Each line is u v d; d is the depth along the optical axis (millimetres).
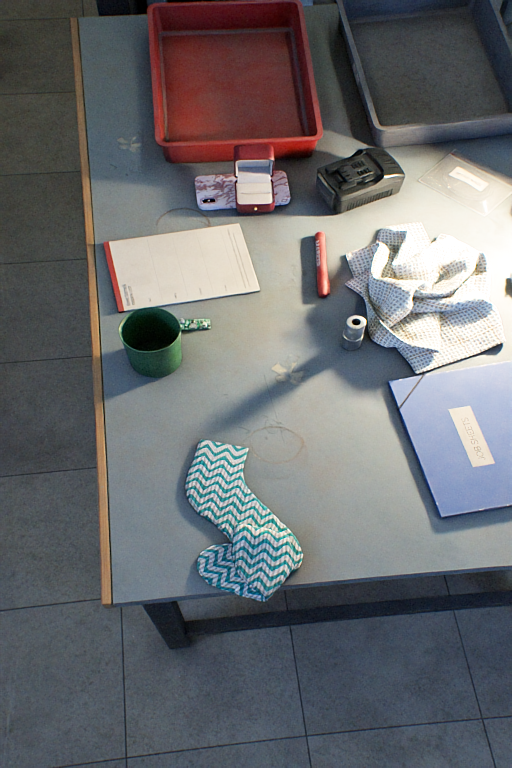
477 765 1714
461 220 1423
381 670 1791
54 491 1969
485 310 1313
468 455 1208
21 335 2171
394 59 1598
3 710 1748
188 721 1740
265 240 1399
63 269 2272
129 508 1171
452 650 1813
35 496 1962
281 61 1592
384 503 1180
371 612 1691
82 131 1506
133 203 1431
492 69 1586
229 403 1252
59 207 2372
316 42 1620
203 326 1308
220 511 1166
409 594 1866
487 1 1596
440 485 1186
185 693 1764
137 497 1179
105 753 1713
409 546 1151
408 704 1762
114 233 1401
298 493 1185
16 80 2597
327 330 1316
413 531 1161
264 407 1249
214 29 1621
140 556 1139
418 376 1269
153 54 1515
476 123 1467
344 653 1805
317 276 1353
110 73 1573
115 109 1532
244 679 1778
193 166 1473
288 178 1463
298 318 1326
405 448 1221
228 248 1383
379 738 1731
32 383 2104
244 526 1142
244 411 1246
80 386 2102
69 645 1806
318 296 1346
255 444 1220
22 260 2283
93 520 1936
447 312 1322
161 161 1477
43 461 2004
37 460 2005
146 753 1713
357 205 1419
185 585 1122
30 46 2666
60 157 2459
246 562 1124
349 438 1227
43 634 1817
